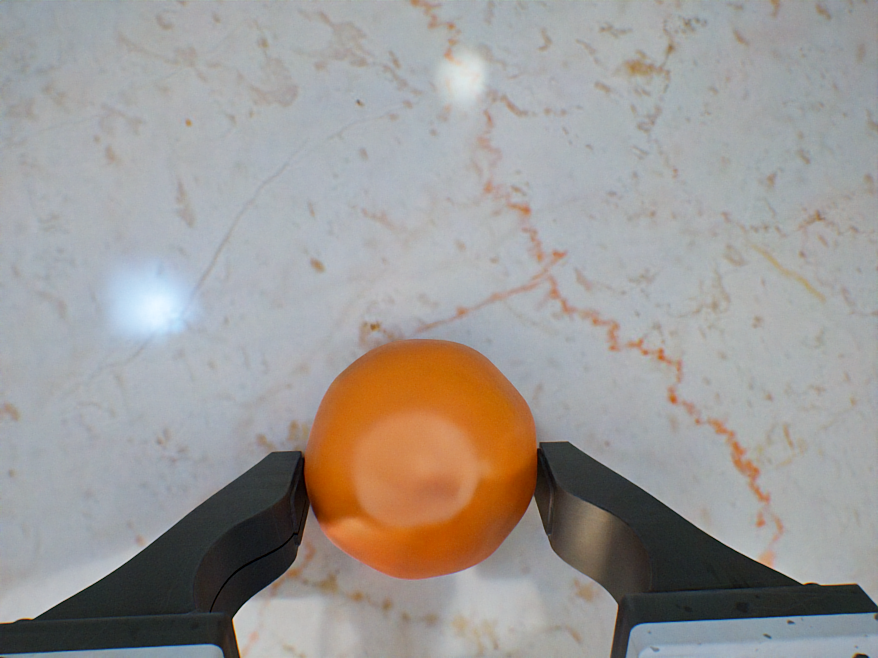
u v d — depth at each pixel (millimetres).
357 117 201
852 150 218
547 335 197
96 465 177
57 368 180
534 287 199
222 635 92
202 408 182
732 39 220
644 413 196
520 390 193
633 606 96
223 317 187
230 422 183
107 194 189
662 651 90
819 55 223
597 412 195
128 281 186
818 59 222
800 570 194
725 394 200
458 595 182
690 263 205
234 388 184
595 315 199
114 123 192
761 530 195
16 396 178
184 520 132
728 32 220
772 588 99
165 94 195
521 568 185
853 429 203
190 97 196
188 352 184
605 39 215
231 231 191
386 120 202
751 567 116
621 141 209
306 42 203
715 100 216
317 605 178
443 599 182
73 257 185
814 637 90
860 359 207
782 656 91
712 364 201
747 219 210
